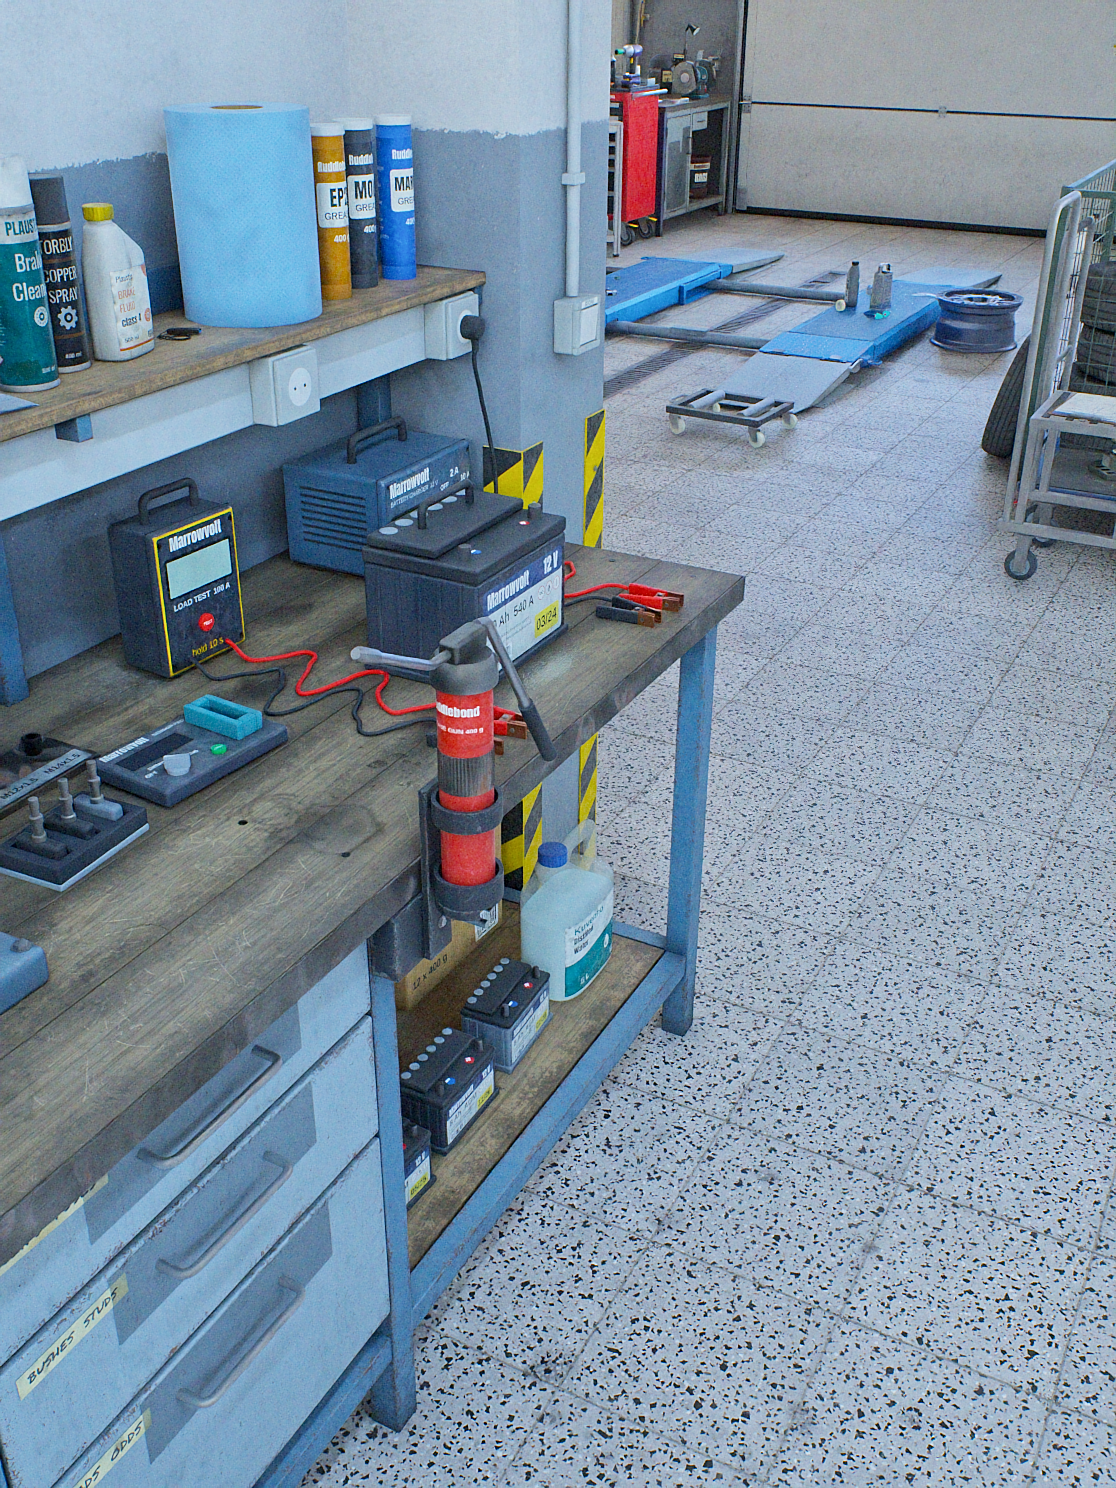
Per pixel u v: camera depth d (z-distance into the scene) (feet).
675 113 33.858
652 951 8.574
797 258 32.192
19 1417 4.078
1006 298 24.760
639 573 7.602
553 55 7.300
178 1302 4.647
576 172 7.628
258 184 6.113
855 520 17.024
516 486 8.008
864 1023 8.933
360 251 7.058
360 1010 5.255
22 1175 3.812
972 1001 9.129
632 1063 8.596
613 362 23.704
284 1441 5.482
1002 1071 8.552
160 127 6.431
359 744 5.924
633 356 24.073
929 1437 6.423
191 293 6.393
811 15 35.133
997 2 33.164
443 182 7.486
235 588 6.578
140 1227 4.378
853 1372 6.717
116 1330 4.388
